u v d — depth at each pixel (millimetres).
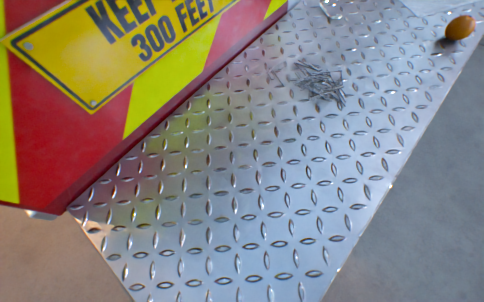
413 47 501
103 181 417
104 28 283
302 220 357
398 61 486
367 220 348
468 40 496
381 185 370
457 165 926
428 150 966
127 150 444
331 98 448
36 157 315
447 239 810
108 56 307
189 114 469
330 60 504
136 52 335
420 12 549
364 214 352
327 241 340
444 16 537
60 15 243
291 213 363
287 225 355
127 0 285
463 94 1077
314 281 318
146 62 357
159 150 436
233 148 424
